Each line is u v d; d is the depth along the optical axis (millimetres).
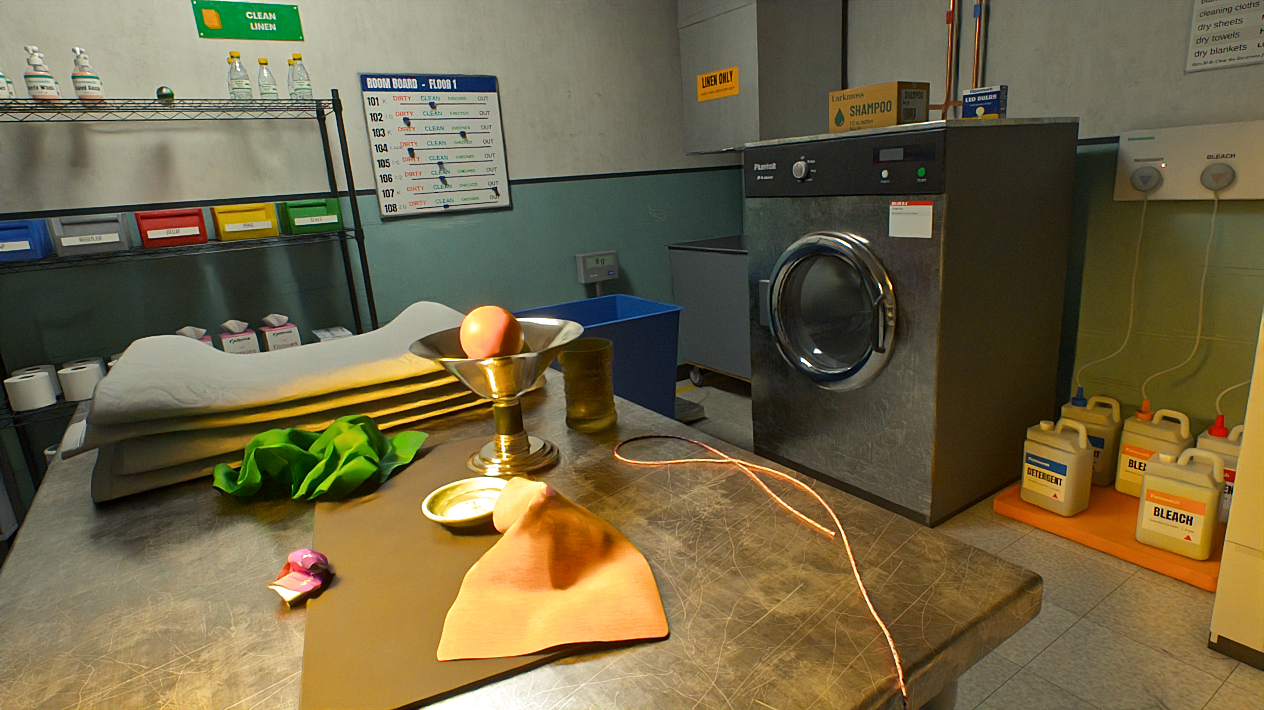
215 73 2577
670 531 675
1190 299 2391
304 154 2791
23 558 711
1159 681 1587
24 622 598
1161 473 2001
